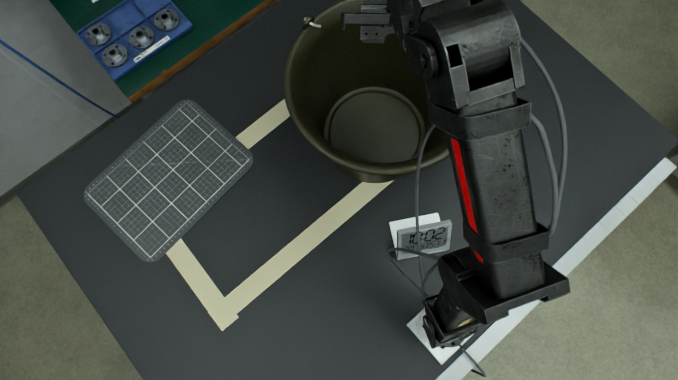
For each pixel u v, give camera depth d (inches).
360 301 33.42
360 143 36.51
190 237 34.82
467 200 15.92
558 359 65.96
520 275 16.01
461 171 15.56
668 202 72.10
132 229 34.92
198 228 35.00
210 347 32.65
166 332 32.96
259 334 32.86
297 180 35.97
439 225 31.67
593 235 34.71
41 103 62.93
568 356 66.06
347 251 34.42
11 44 53.29
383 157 36.17
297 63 28.74
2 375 66.04
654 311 67.64
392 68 35.43
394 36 32.21
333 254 34.37
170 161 36.39
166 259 34.38
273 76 38.47
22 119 62.82
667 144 36.51
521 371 65.56
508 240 15.51
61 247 34.70
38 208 35.54
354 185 35.82
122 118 37.55
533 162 36.20
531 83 38.08
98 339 67.27
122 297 33.65
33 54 56.26
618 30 80.59
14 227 71.94
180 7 43.51
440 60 13.67
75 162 36.54
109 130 37.27
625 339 66.62
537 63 16.27
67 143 72.60
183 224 34.99
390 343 32.62
